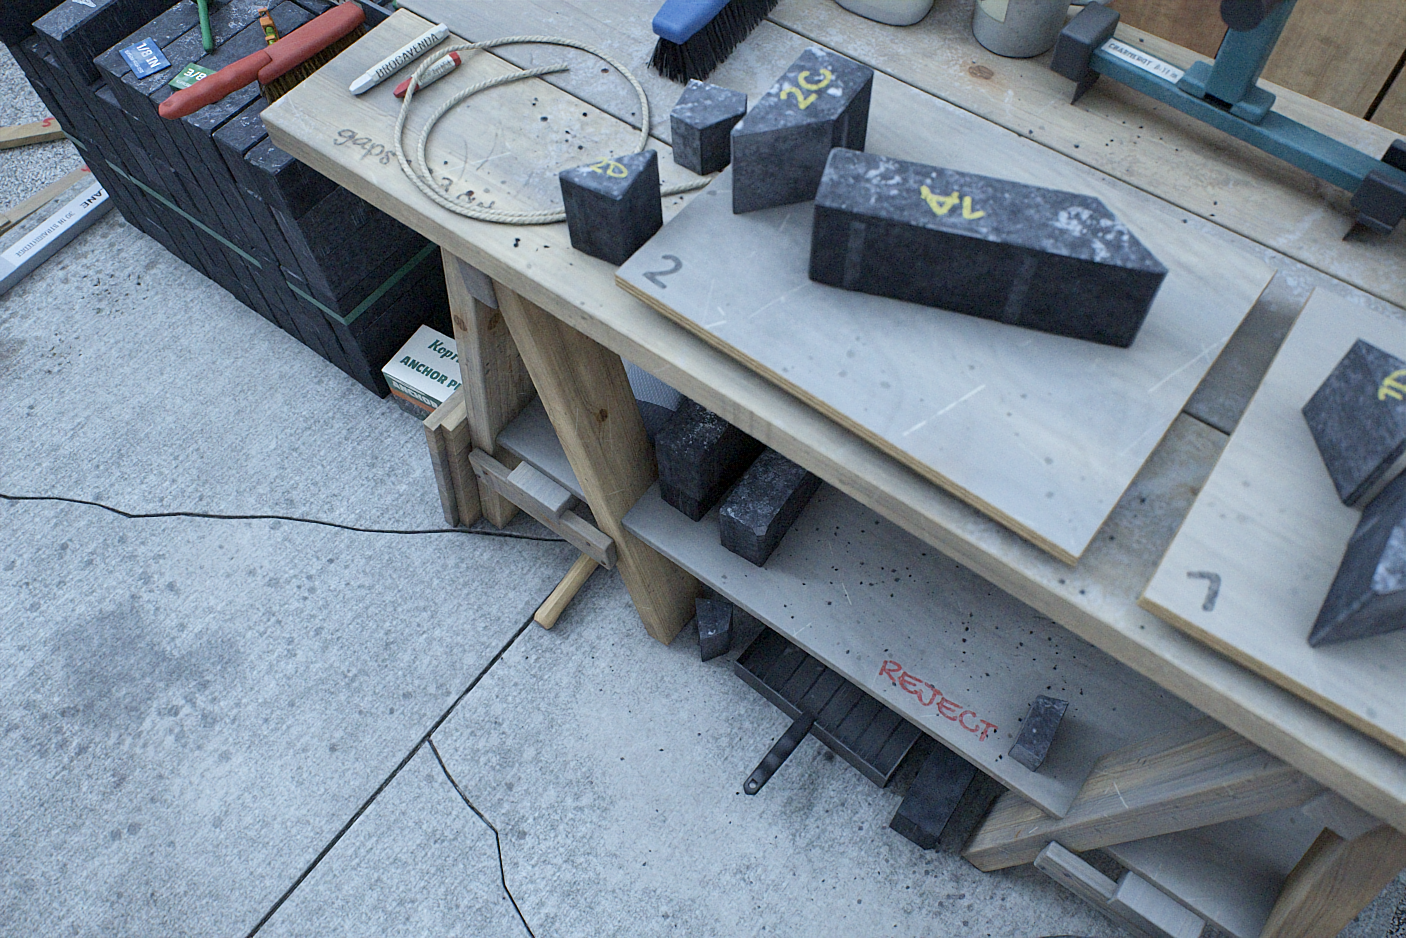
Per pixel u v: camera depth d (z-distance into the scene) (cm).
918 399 75.8
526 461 132.9
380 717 147.0
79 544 161.9
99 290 186.8
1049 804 109.1
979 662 116.8
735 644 150.6
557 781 141.8
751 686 147.0
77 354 179.9
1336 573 67.7
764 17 102.9
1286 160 86.1
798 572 122.9
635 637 151.6
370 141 95.5
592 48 100.2
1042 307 76.2
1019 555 73.6
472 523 160.3
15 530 163.4
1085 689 115.0
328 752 144.8
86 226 193.8
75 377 177.5
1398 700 64.0
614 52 100.7
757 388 81.2
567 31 102.4
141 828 140.5
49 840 140.0
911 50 99.6
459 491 148.7
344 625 154.0
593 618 153.2
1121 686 115.0
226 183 145.4
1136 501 75.4
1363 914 130.8
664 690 147.6
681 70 96.8
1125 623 70.9
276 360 178.0
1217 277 80.4
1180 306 79.2
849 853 136.1
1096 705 114.1
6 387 176.9
